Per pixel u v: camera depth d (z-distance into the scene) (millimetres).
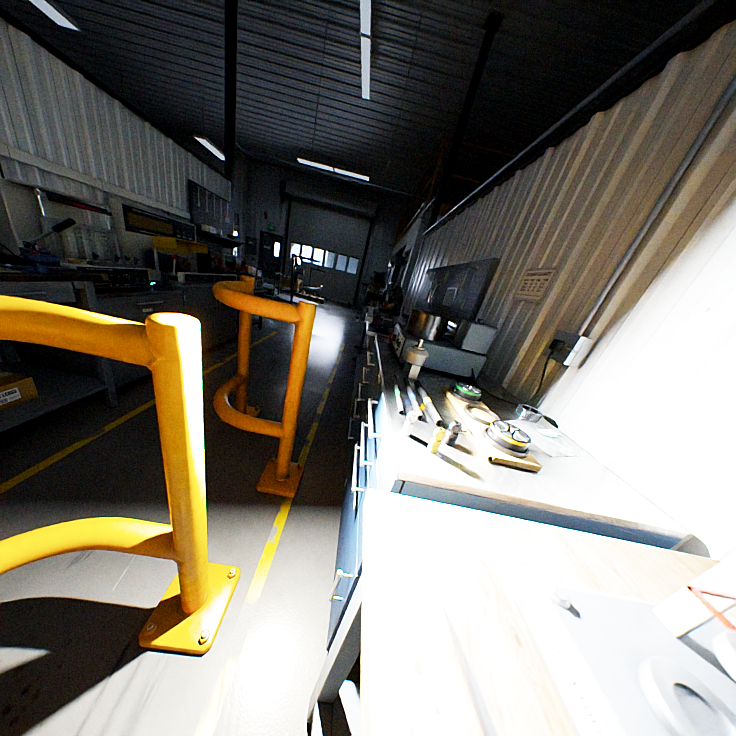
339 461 1623
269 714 666
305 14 3297
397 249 8024
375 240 9807
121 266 1619
